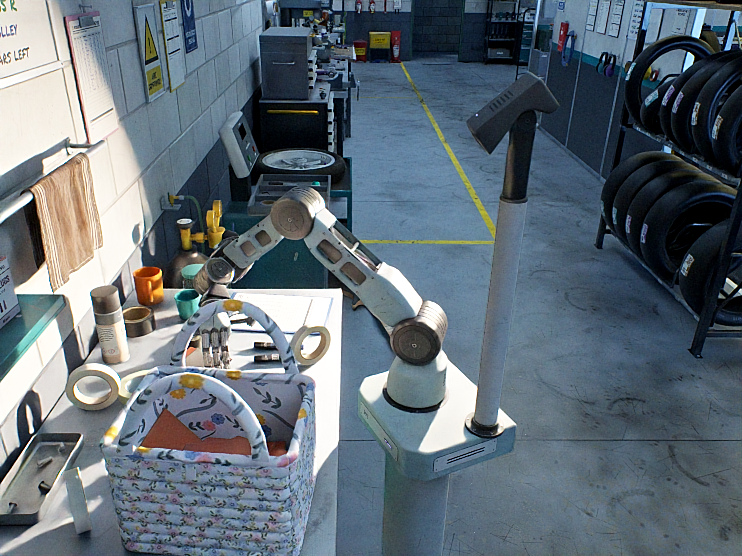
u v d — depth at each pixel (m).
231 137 2.563
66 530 1.146
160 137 2.293
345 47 8.014
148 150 2.155
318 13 5.853
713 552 2.228
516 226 1.177
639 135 5.335
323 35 8.041
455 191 5.793
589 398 3.009
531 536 2.270
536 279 4.162
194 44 2.774
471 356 3.317
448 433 1.391
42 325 1.037
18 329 1.001
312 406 1.146
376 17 13.492
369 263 1.396
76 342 1.591
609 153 5.938
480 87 10.964
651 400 3.005
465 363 3.256
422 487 1.563
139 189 2.068
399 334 1.400
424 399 1.449
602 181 6.090
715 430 2.819
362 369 3.191
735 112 2.974
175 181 2.491
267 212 2.646
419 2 15.121
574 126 6.855
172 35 2.421
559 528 2.305
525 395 3.020
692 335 3.553
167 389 0.928
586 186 5.991
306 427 1.088
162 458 0.995
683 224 4.289
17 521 1.148
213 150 3.193
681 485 2.512
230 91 3.654
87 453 1.324
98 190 1.727
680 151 3.645
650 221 3.704
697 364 3.290
